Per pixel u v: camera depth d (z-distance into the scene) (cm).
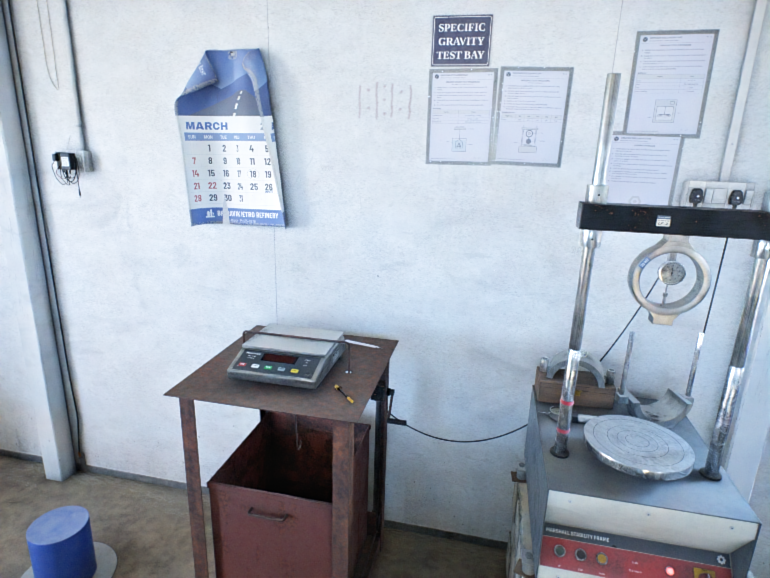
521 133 173.8
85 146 212.4
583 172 172.9
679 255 173.2
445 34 170.7
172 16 189.8
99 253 225.1
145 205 213.6
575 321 135.0
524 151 175.1
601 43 161.7
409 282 197.0
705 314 176.4
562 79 166.7
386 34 175.1
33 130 215.9
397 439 216.8
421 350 203.5
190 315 223.2
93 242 224.3
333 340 166.0
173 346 229.6
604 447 137.5
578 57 164.2
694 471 140.6
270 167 196.3
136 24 193.7
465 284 192.3
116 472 257.9
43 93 210.2
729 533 124.2
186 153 194.7
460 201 184.5
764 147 159.5
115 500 242.1
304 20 179.8
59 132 213.4
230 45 187.9
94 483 253.4
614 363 187.8
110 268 225.9
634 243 175.3
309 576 163.7
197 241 212.7
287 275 207.7
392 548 218.2
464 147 179.1
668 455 134.8
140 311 228.5
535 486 156.0
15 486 249.7
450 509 220.3
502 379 199.2
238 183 200.9
